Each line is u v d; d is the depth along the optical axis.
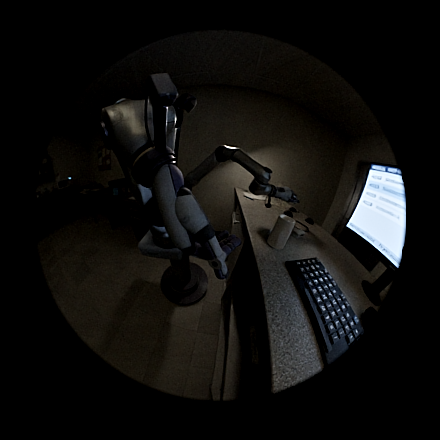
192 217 0.097
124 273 0.755
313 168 1.085
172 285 0.741
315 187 1.203
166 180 0.092
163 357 0.215
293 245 0.299
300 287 0.143
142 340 0.276
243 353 0.192
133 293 0.612
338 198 1.082
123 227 1.459
